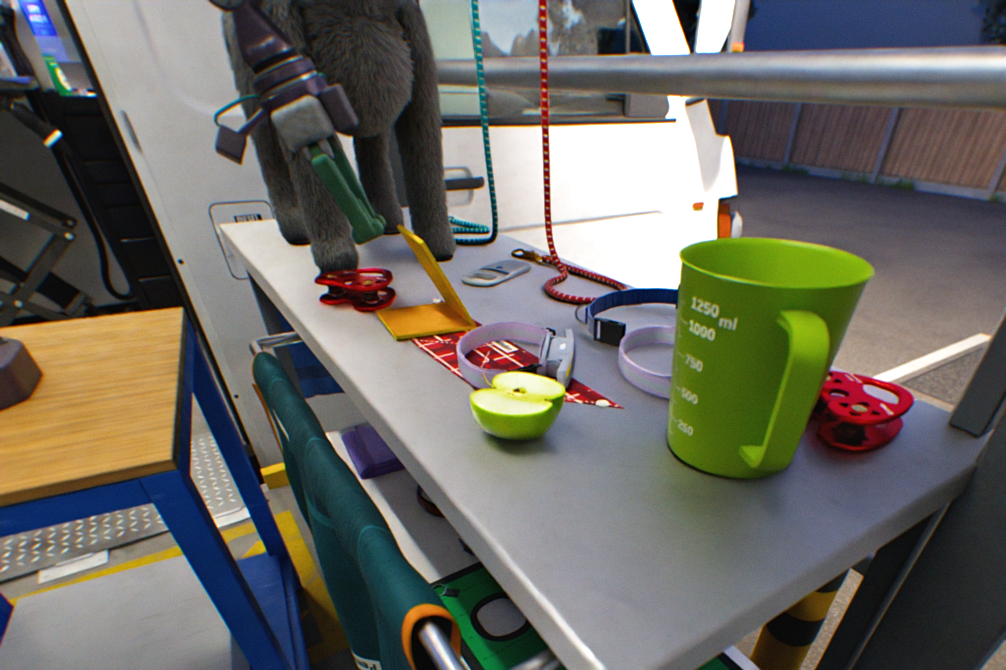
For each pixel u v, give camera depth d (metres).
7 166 2.345
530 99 3.189
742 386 0.370
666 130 2.127
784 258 0.416
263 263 0.879
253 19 0.493
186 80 1.334
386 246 0.981
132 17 1.235
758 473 0.418
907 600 0.545
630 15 1.891
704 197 2.408
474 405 0.433
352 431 1.375
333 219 0.788
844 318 0.348
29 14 2.107
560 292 0.755
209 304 1.589
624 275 2.394
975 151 9.746
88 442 0.603
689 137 2.203
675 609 0.318
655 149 2.144
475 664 0.869
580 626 0.307
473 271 0.838
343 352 0.604
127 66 1.262
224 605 0.716
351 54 0.667
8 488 0.535
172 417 0.650
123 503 0.588
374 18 0.663
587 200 2.095
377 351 0.608
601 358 0.604
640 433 0.477
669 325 0.689
